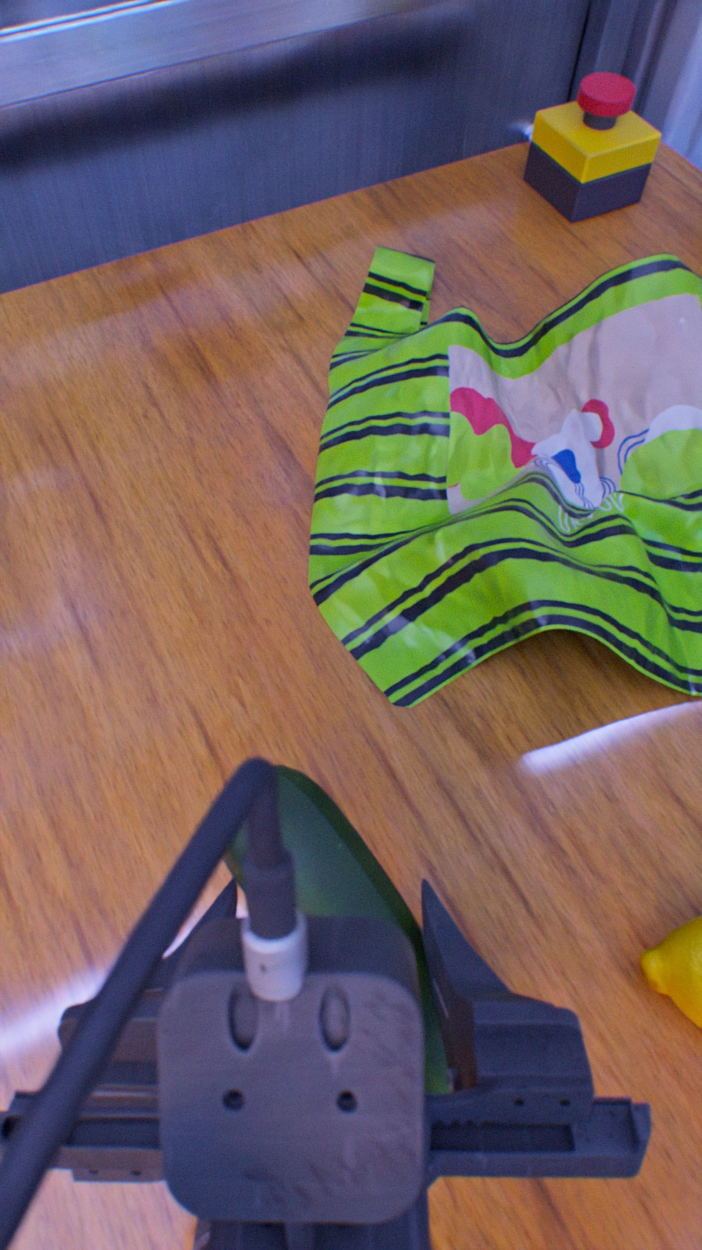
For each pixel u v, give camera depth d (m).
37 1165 0.083
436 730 0.421
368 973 0.144
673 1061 0.344
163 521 0.488
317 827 0.288
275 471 0.509
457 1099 0.213
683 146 0.882
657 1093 0.338
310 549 0.476
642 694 0.432
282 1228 0.177
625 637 0.392
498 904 0.376
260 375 0.552
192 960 0.152
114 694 0.429
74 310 0.585
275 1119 0.146
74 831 0.392
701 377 0.467
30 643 0.445
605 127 0.612
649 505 0.454
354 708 0.427
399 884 0.381
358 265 0.614
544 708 0.428
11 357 0.559
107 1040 0.092
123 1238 0.311
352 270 0.611
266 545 0.480
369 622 0.444
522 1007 0.221
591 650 0.446
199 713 0.424
